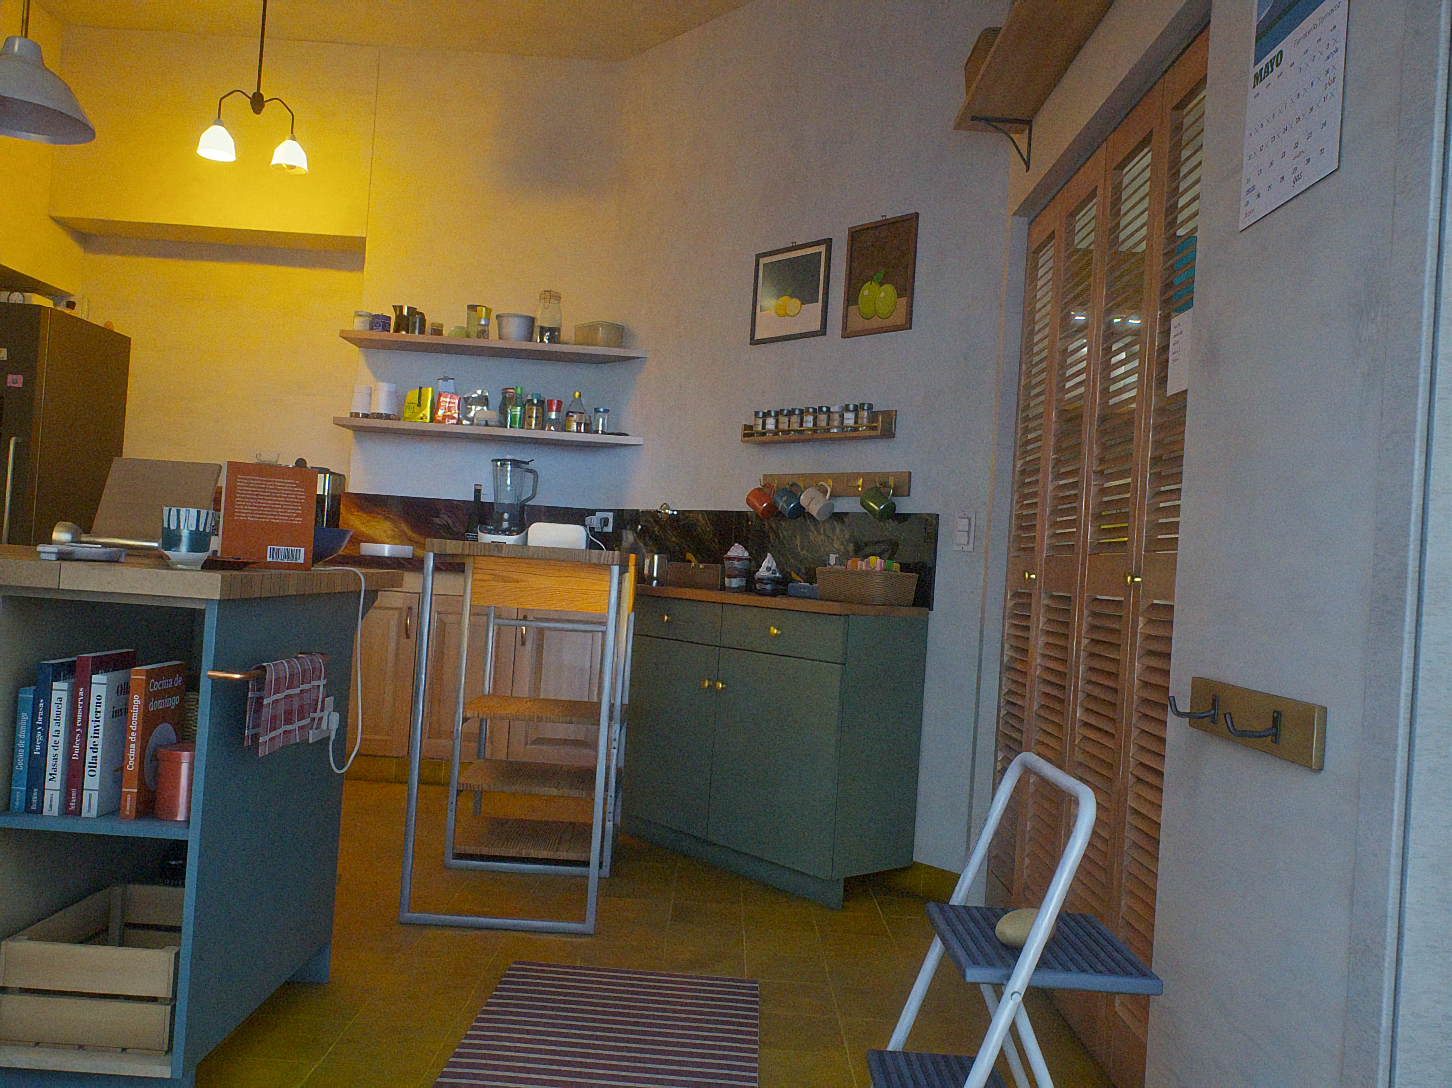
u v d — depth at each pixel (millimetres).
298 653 2265
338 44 5110
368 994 2539
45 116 2500
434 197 5100
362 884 3351
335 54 5109
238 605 1969
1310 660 1548
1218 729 1777
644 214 4917
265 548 2279
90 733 1927
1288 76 1719
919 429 3751
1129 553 2419
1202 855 1842
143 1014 1910
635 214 4964
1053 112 3075
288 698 2037
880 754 3522
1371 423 1439
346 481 5380
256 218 5097
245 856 2072
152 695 1962
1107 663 2542
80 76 5106
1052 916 1490
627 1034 2406
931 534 3664
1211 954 1786
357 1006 2470
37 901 2044
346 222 5098
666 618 3965
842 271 4046
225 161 5101
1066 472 2974
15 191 4860
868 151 3989
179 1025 1875
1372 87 1490
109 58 5108
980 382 3585
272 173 5101
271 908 2214
